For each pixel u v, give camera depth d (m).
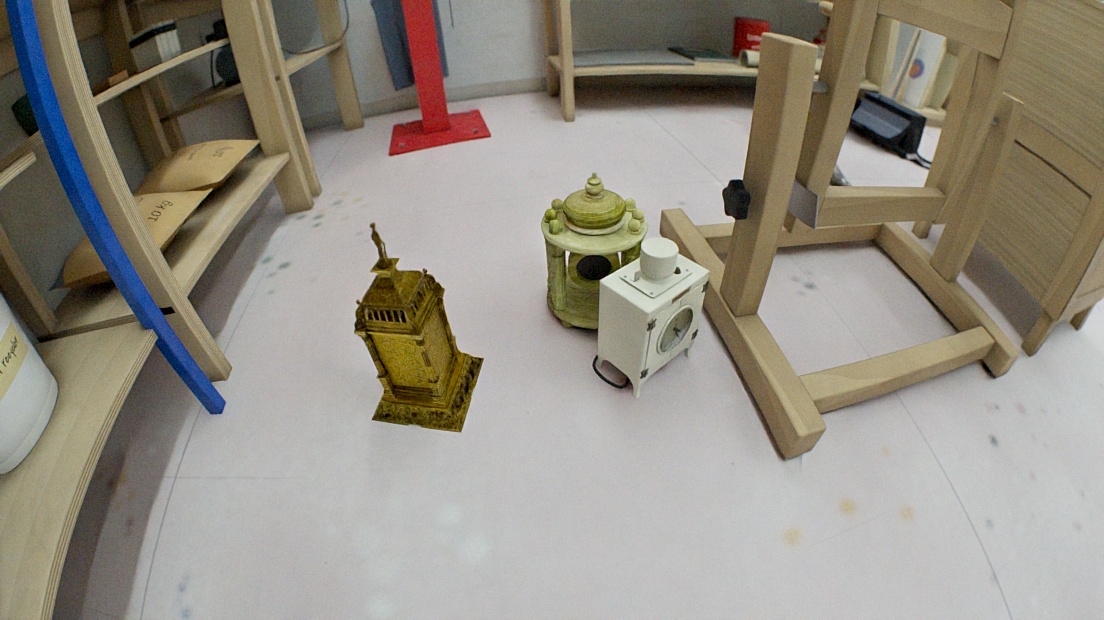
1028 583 0.305
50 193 0.653
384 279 0.552
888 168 1.307
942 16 0.351
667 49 1.886
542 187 1.216
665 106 1.764
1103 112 0.291
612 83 2.013
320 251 1.065
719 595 0.441
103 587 0.407
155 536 0.496
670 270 0.578
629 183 1.208
